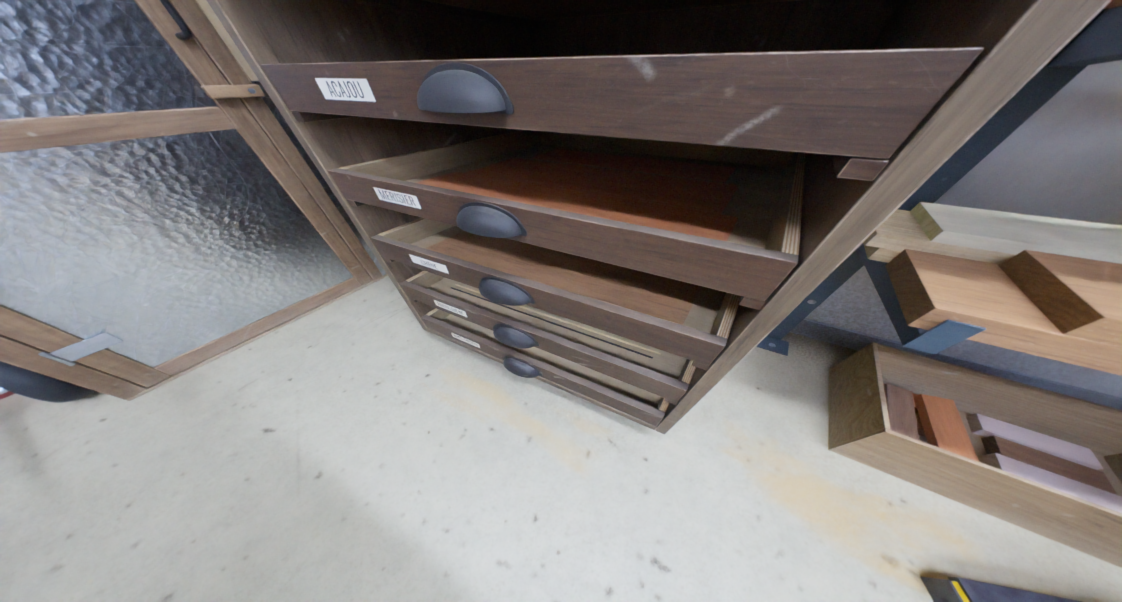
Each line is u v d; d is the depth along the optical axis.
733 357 0.332
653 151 0.698
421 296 0.643
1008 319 0.318
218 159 0.670
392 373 0.788
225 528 0.521
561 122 0.234
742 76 0.168
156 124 0.581
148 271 0.659
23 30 0.451
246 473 0.592
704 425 0.669
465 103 0.236
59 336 0.598
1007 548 0.496
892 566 0.478
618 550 0.495
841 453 0.611
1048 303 0.326
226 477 0.587
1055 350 0.311
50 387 0.642
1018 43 0.123
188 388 0.752
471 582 0.465
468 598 0.451
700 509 0.541
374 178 0.412
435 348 0.858
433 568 0.478
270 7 0.337
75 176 0.538
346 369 0.799
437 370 0.795
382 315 0.975
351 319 0.960
